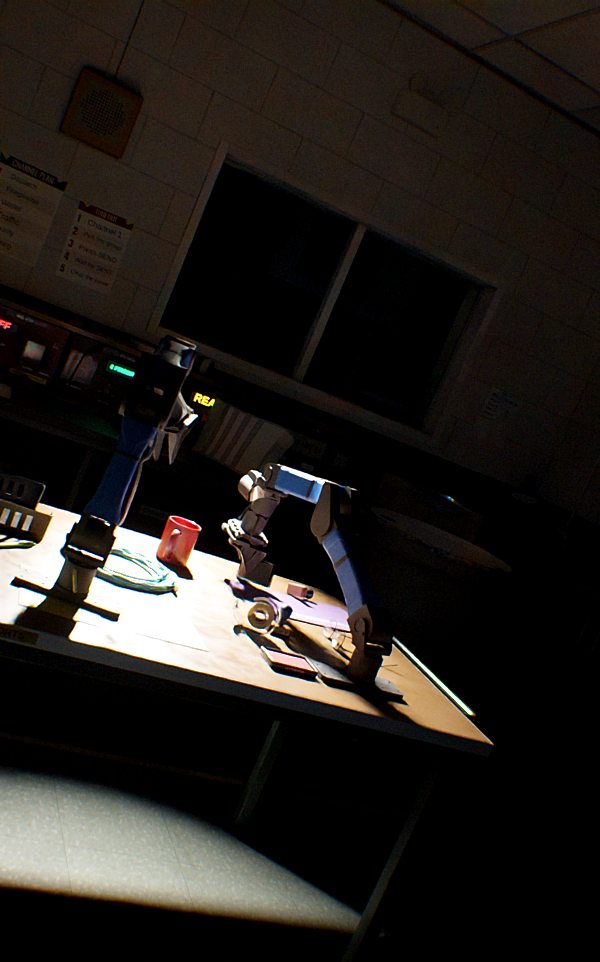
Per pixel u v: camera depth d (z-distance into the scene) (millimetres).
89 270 3970
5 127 3726
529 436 4921
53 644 1506
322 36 4037
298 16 3985
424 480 4782
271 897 2380
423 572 3334
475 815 3409
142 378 1717
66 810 2387
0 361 3726
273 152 4099
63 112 3781
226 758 3039
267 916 2294
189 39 3865
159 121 3913
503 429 4853
